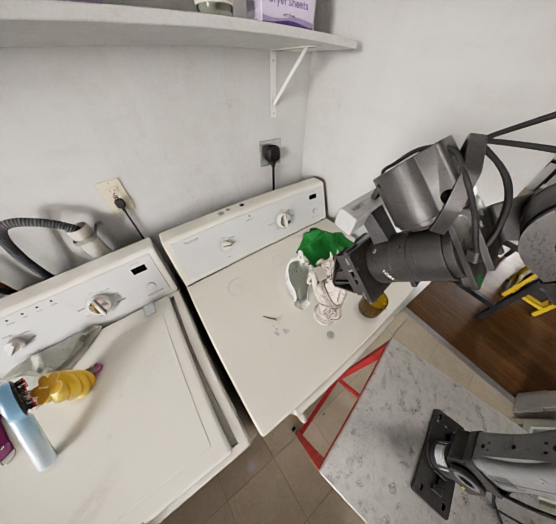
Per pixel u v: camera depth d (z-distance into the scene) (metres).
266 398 0.443
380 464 0.356
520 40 0.293
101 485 0.310
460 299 1.662
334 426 1.047
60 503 0.288
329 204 0.963
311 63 0.664
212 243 0.666
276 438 1.005
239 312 0.605
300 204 0.835
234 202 0.882
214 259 0.693
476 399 0.431
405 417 0.413
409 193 0.150
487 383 1.177
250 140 0.734
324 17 0.545
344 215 0.203
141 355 0.486
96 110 0.418
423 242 0.168
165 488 0.316
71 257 0.577
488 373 1.221
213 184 0.760
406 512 0.306
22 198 0.422
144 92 0.455
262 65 0.580
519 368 1.234
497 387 1.153
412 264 0.179
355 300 0.641
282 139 0.819
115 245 0.652
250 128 0.702
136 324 0.547
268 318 0.594
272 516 0.788
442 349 1.351
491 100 0.360
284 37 0.372
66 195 0.479
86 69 0.367
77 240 0.502
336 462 0.360
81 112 0.404
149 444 0.359
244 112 0.649
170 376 0.455
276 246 0.814
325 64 0.624
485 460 0.233
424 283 0.705
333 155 0.799
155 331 0.535
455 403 0.428
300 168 0.997
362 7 0.457
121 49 0.380
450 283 1.793
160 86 0.467
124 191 0.567
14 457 0.323
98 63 0.372
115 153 0.497
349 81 0.590
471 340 1.392
